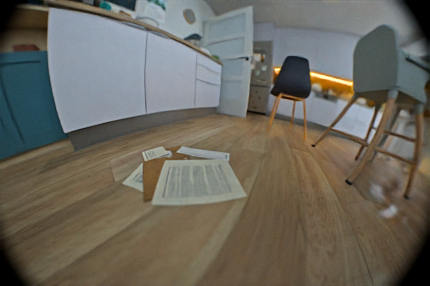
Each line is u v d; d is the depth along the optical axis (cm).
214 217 20.4
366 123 82.8
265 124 130.6
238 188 29.5
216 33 127.7
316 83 164.3
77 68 21.7
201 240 15.0
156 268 8.6
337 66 103.2
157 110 78.4
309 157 48.5
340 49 82.7
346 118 113.2
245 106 150.4
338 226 11.1
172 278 7.7
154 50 54.9
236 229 17.5
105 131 49.6
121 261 7.5
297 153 53.4
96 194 17.9
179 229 16.7
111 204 17.3
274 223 17.7
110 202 17.7
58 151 27.7
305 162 43.3
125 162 35.2
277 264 9.2
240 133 82.4
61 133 29.9
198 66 99.1
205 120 120.5
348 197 17.4
